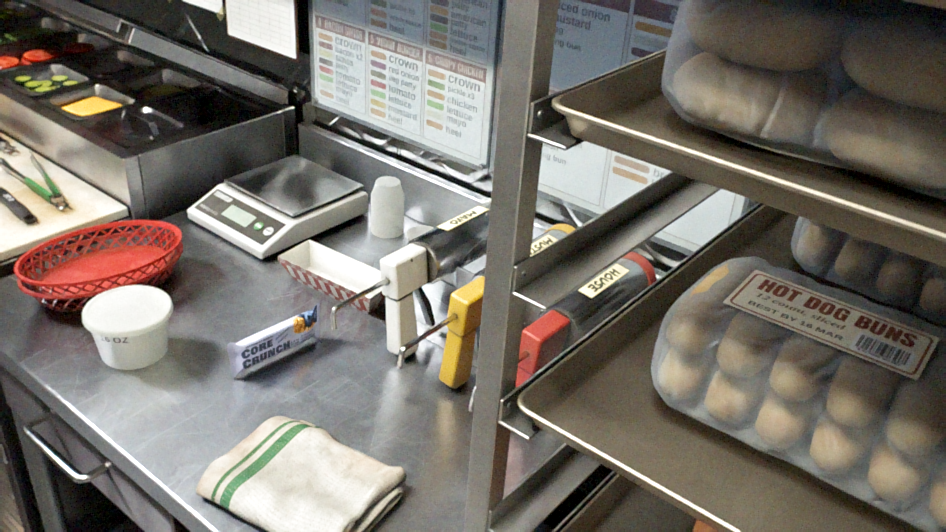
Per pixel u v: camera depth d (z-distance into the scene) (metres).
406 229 1.653
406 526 1.029
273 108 1.815
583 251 0.710
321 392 1.229
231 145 1.737
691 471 0.677
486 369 0.699
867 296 0.919
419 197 1.653
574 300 1.152
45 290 1.326
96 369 1.243
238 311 1.387
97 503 1.817
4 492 1.754
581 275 0.677
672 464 0.683
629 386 0.764
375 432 1.165
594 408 0.736
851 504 0.657
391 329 1.276
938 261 0.456
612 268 1.227
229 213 1.591
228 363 1.272
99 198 1.634
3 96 1.795
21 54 2.083
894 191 0.537
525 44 0.557
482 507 0.772
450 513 1.050
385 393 1.235
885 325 0.685
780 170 0.555
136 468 1.090
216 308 1.391
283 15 1.715
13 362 1.254
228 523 1.016
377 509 1.027
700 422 0.728
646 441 0.704
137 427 1.146
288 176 1.678
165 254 1.396
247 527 1.013
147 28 2.104
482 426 0.729
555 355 1.143
